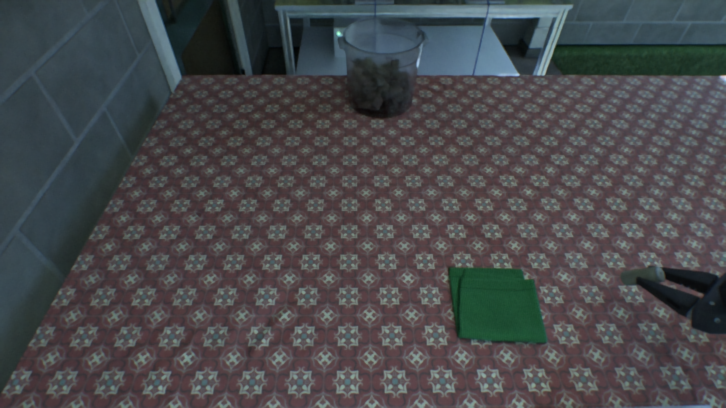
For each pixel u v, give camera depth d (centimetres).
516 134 110.6
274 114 116.7
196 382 64.8
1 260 73.2
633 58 317.0
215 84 128.0
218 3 210.6
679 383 64.9
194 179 97.7
